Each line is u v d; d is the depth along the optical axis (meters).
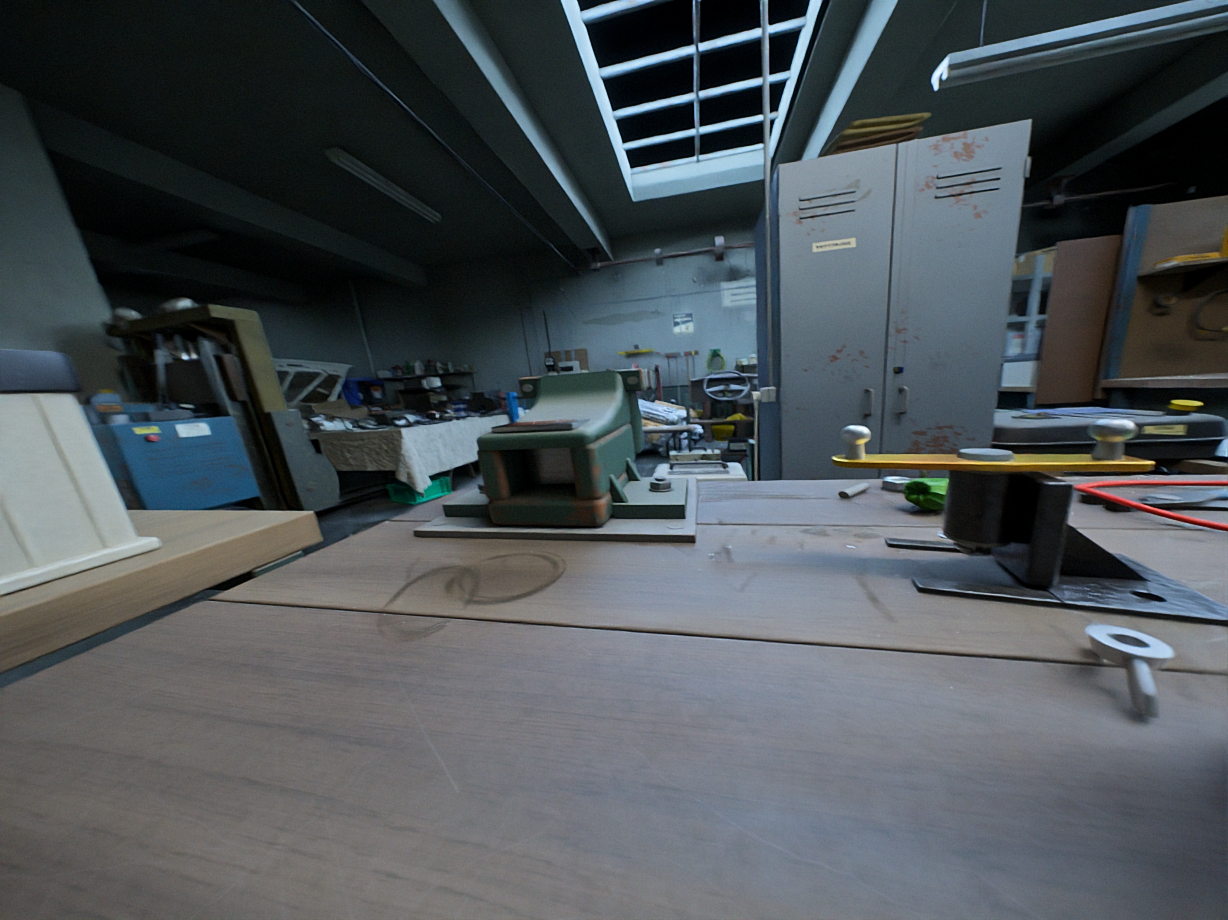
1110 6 2.316
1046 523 0.166
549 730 0.120
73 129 2.605
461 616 0.188
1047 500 0.164
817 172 1.089
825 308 1.171
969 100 3.051
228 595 0.225
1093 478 0.337
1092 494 0.273
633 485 0.346
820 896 0.078
